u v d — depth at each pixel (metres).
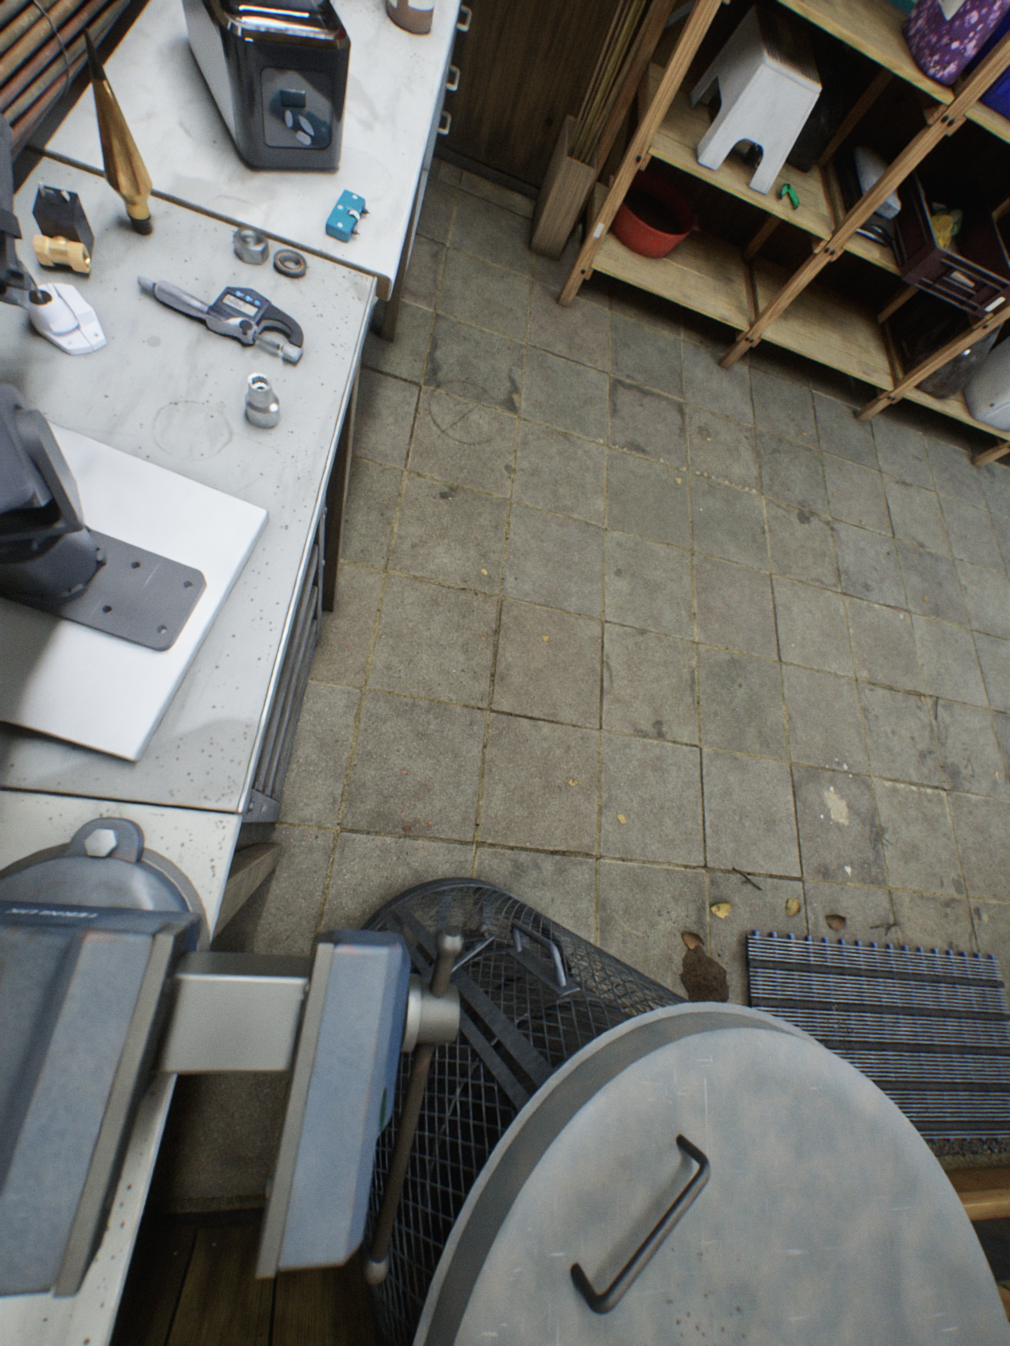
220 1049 0.288
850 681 1.944
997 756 2.058
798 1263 0.401
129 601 0.395
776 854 1.618
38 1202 0.193
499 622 1.584
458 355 1.867
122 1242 0.311
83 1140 0.201
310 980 0.240
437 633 1.510
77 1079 0.206
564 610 1.667
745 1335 0.376
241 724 0.415
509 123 2.048
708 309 2.088
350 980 0.243
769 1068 0.444
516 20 1.789
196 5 0.526
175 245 0.537
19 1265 0.187
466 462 1.731
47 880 0.335
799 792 1.718
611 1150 0.389
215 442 0.483
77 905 0.332
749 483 2.123
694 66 1.850
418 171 0.684
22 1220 0.190
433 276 1.952
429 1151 0.619
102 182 0.534
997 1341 0.429
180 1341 0.735
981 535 2.510
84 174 0.531
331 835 1.262
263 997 0.301
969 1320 0.427
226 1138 1.038
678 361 2.232
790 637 1.924
